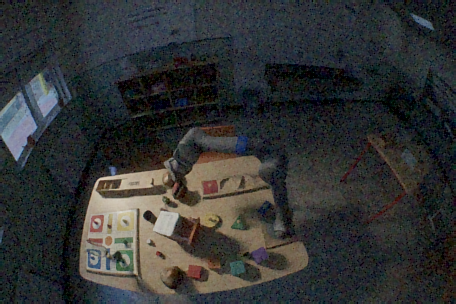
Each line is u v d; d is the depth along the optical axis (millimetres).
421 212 963
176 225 565
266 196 787
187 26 1609
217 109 2547
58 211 1049
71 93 1476
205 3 1439
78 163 1510
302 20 1703
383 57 1961
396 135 1039
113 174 1227
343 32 1810
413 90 2071
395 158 891
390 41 1756
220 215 724
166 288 475
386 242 950
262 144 348
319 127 2305
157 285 480
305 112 2612
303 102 2806
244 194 802
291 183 1627
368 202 1341
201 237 648
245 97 2279
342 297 722
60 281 520
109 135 1643
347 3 1374
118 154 1406
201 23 1627
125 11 1240
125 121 2408
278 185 370
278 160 340
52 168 1027
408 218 1018
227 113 2611
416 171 754
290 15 1651
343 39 1909
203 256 587
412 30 1095
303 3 1498
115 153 1417
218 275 528
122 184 795
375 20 1478
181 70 2004
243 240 635
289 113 2585
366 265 868
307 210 1392
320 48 2046
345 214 1300
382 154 945
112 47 1529
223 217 717
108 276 461
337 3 1418
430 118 1625
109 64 1681
